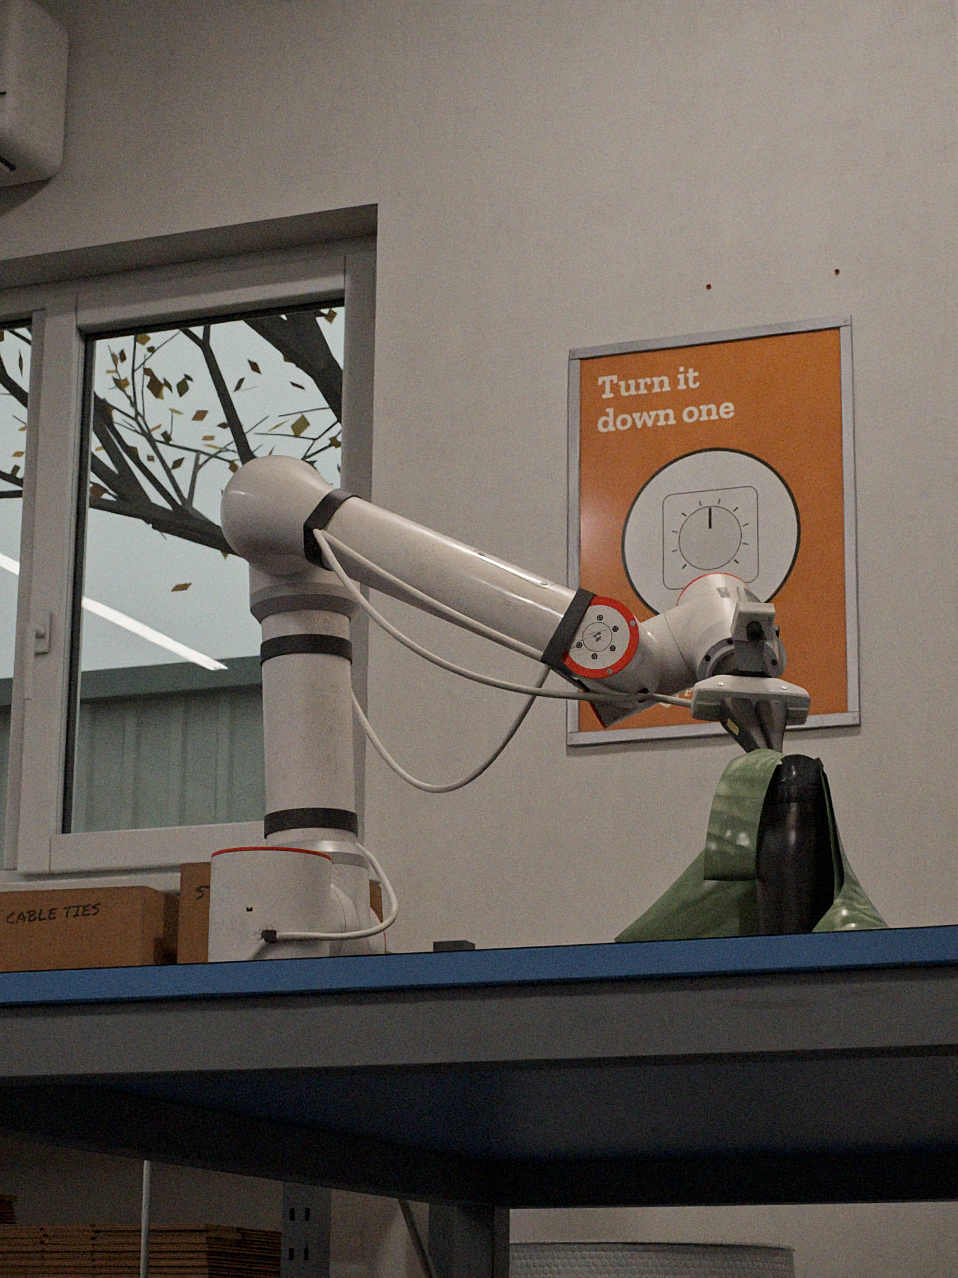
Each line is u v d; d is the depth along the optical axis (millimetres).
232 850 2797
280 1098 2639
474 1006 1881
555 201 4566
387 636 4501
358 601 2771
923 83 4377
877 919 2438
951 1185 3158
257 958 2762
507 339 4542
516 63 4651
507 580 2814
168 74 4901
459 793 4395
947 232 4307
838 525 4260
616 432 4429
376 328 4635
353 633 4630
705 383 4392
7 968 4105
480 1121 2842
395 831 4420
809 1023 1792
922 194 4336
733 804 2539
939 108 4357
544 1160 3321
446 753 4418
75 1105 2529
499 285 4569
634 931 2637
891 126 4380
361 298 4767
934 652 4166
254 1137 2830
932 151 4346
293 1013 1930
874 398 4290
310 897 2793
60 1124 2503
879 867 4124
